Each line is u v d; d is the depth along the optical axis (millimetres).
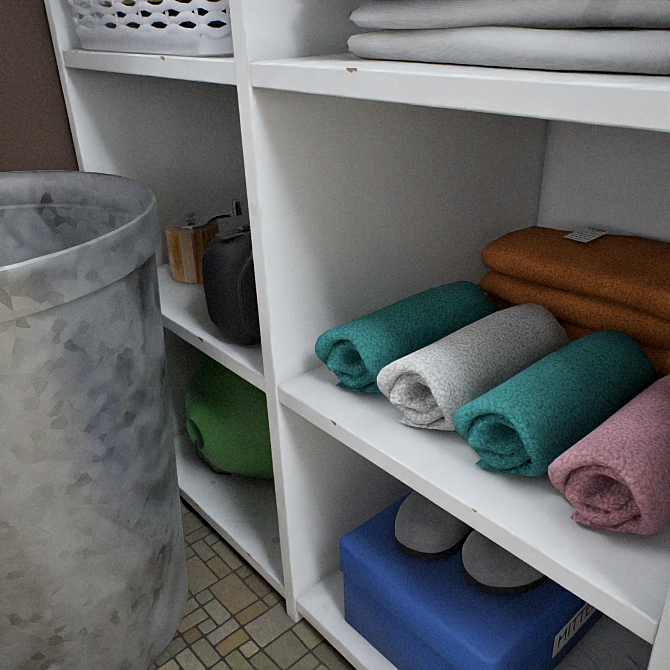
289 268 595
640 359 549
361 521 800
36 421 521
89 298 521
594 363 521
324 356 604
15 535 555
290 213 575
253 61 501
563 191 806
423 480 504
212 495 928
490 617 590
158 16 586
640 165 725
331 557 782
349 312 666
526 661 607
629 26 340
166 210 923
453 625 583
